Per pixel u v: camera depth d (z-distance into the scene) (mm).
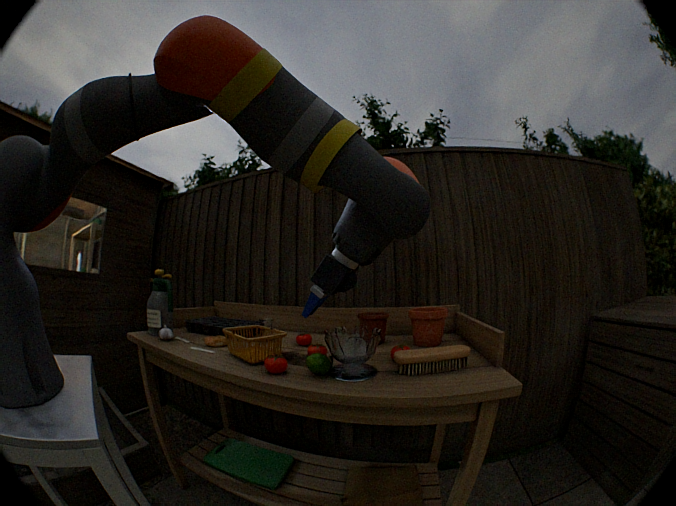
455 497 302
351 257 420
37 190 129
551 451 546
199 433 1040
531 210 911
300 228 1217
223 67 181
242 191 1359
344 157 297
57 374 139
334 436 998
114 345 995
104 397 673
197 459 633
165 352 534
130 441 599
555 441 605
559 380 723
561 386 715
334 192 1199
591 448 302
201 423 1167
